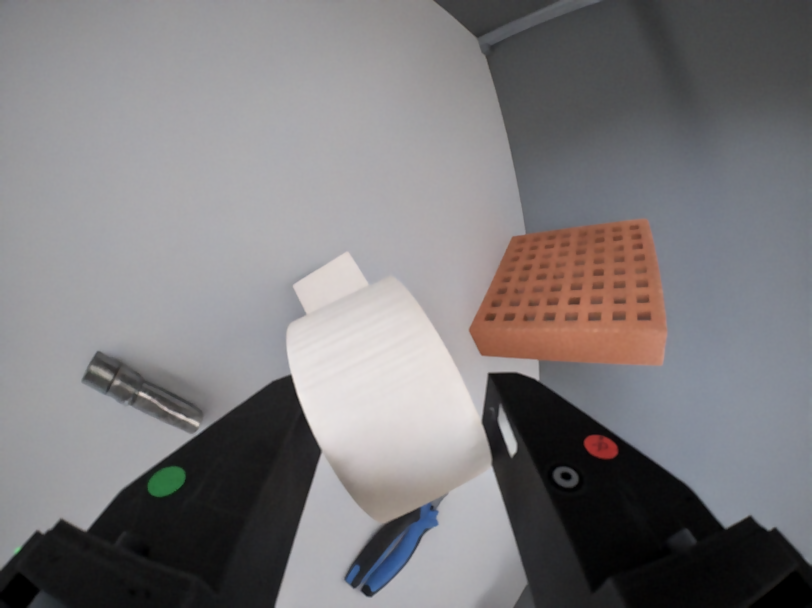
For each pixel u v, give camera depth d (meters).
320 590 0.189
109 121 0.101
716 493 0.329
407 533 0.261
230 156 0.157
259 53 0.162
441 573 0.319
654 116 0.316
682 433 0.380
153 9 0.101
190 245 0.143
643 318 0.239
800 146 0.168
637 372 0.430
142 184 0.121
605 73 0.341
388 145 0.259
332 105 0.212
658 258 0.374
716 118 0.250
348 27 0.220
